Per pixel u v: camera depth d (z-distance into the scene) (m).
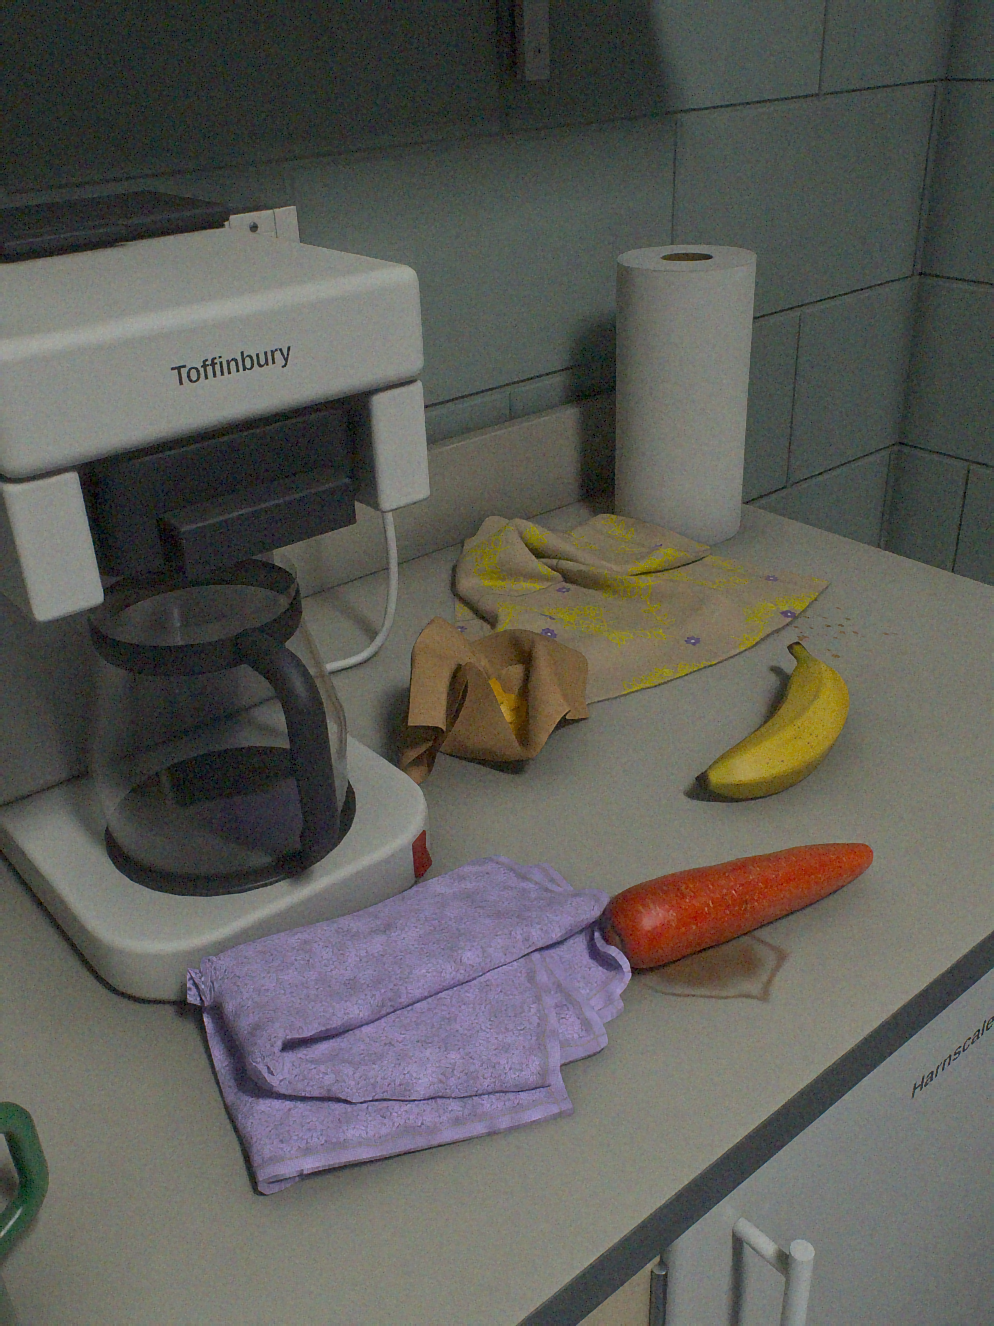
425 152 0.930
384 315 0.508
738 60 1.105
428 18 0.892
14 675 0.635
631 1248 0.471
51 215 0.601
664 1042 0.549
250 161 0.844
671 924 0.567
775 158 1.182
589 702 0.813
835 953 0.595
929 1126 0.754
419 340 0.525
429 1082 0.503
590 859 0.667
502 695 0.783
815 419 1.376
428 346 0.996
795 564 0.998
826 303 1.314
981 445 1.419
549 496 1.113
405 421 0.541
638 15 1.015
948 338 1.406
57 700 0.656
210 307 0.461
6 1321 0.419
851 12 1.178
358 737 0.788
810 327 1.311
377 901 0.625
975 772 0.727
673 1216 0.485
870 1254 0.769
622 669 0.847
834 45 1.179
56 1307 0.447
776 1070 0.532
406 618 0.938
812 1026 0.554
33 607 0.462
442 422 1.034
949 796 0.706
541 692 0.737
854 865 0.622
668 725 0.786
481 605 0.919
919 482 1.500
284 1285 0.452
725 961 0.592
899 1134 0.724
